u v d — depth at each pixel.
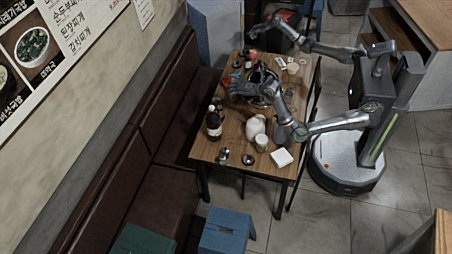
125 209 1.938
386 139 2.084
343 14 4.213
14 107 1.114
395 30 2.984
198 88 2.779
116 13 1.620
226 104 2.255
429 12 2.582
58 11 1.238
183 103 2.664
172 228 1.938
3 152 1.126
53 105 1.326
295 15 3.406
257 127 1.927
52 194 1.409
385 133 2.041
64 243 1.466
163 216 1.994
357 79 1.922
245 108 2.218
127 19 1.770
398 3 2.722
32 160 1.264
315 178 2.522
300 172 1.959
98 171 1.720
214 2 2.980
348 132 2.595
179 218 1.984
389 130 2.012
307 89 2.312
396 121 1.939
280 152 1.910
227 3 2.954
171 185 2.141
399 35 2.928
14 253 1.245
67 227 1.514
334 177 2.326
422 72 1.665
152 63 2.163
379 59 1.738
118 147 1.823
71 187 1.529
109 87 1.709
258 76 2.123
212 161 1.934
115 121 1.821
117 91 1.794
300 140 1.706
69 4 1.289
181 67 2.475
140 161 2.033
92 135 1.631
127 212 2.030
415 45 2.814
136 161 1.976
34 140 1.256
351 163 2.395
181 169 2.243
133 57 1.905
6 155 1.140
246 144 2.006
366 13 3.340
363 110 1.709
